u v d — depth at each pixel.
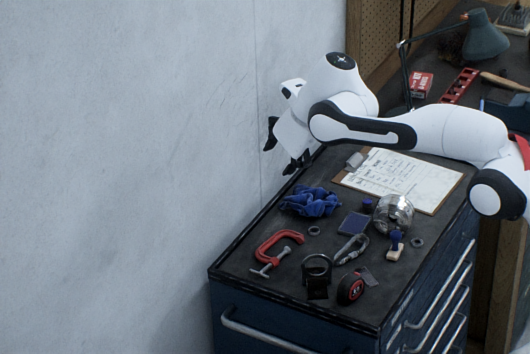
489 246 3.408
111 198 2.302
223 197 2.779
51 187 2.098
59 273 2.205
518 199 2.087
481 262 3.460
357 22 3.156
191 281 2.749
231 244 2.765
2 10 1.833
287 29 2.843
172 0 2.302
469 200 2.131
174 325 2.732
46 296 2.187
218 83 2.586
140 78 2.274
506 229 3.262
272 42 2.785
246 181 2.876
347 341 2.572
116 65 2.181
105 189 2.272
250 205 2.940
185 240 2.657
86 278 2.302
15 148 1.966
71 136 2.111
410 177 2.999
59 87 2.033
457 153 2.169
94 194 2.240
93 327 2.383
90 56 2.094
